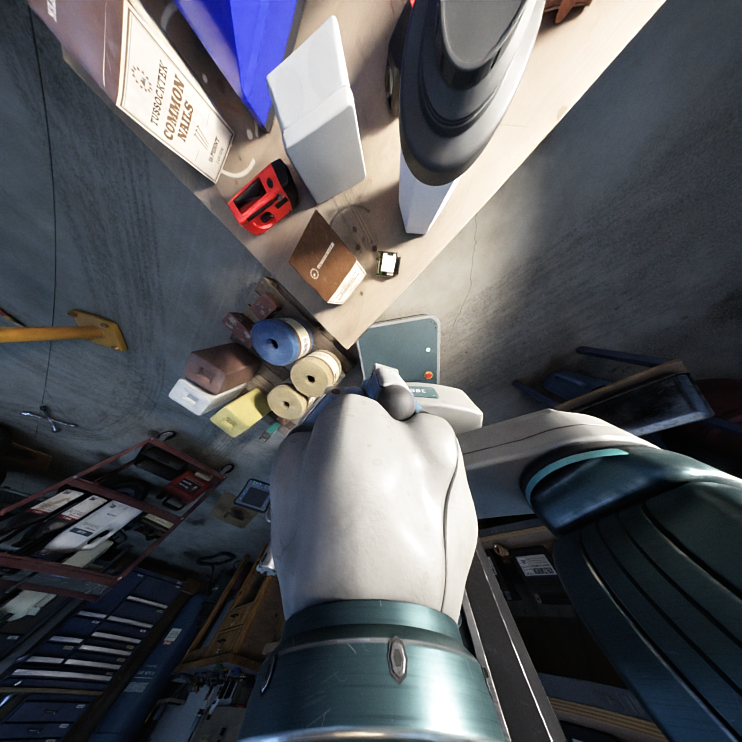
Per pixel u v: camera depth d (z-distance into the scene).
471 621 0.243
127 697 2.722
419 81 0.145
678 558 0.099
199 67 0.280
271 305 0.945
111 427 1.851
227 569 3.428
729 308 0.912
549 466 0.154
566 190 0.780
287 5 0.237
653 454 0.131
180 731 2.405
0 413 1.879
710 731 0.090
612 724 0.650
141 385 1.556
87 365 1.514
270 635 2.009
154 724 2.809
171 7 0.267
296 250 0.263
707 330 0.953
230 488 2.180
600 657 0.930
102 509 1.314
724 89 0.688
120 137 0.884
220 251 1.019
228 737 1.907
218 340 1.274
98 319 1.276
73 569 1.155
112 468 2.195
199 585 3.821
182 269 1.089
